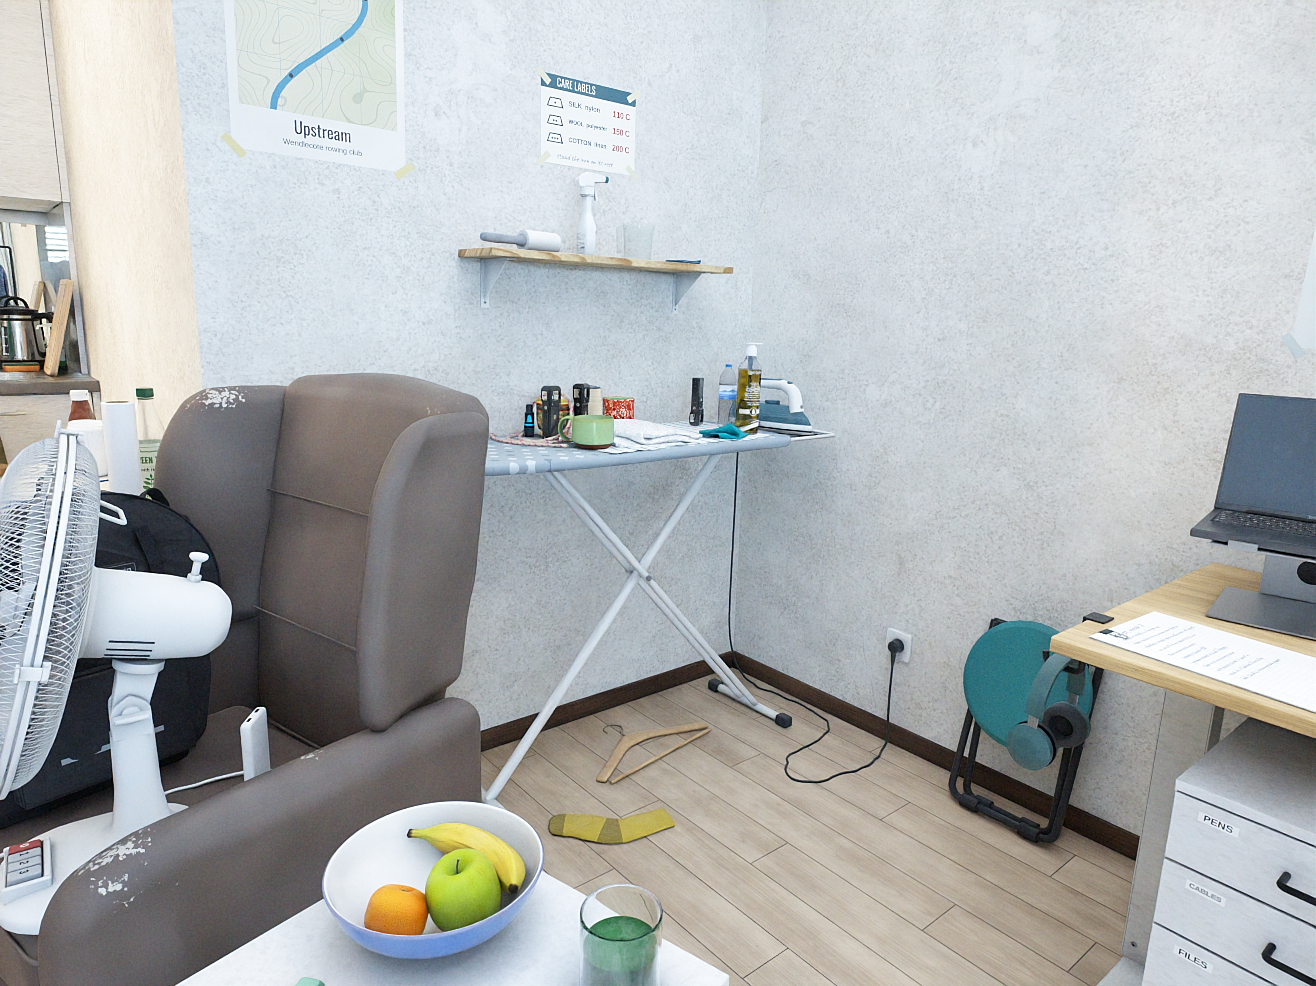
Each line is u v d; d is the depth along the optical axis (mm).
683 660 2784
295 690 1548
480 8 1958
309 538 1562
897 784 2232
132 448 1674
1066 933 1708
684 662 2789
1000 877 1873
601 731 2457
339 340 1887
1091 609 1971
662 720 2536
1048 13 1899
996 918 1744
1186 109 1714
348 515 1500
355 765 1188
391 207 1908
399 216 1924
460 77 1957
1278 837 1116
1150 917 1550
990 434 2116
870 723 2492
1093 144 1856
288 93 1731
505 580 2283
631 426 2096
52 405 2853
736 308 2653
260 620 1638
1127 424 1866
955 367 2170
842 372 2446
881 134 2261
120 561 1339
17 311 3171
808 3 2396
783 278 2577
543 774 2221
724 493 2767
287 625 1570
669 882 1819
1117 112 1812
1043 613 2061
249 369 1779
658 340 2474
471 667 2263
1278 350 1640
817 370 2515
